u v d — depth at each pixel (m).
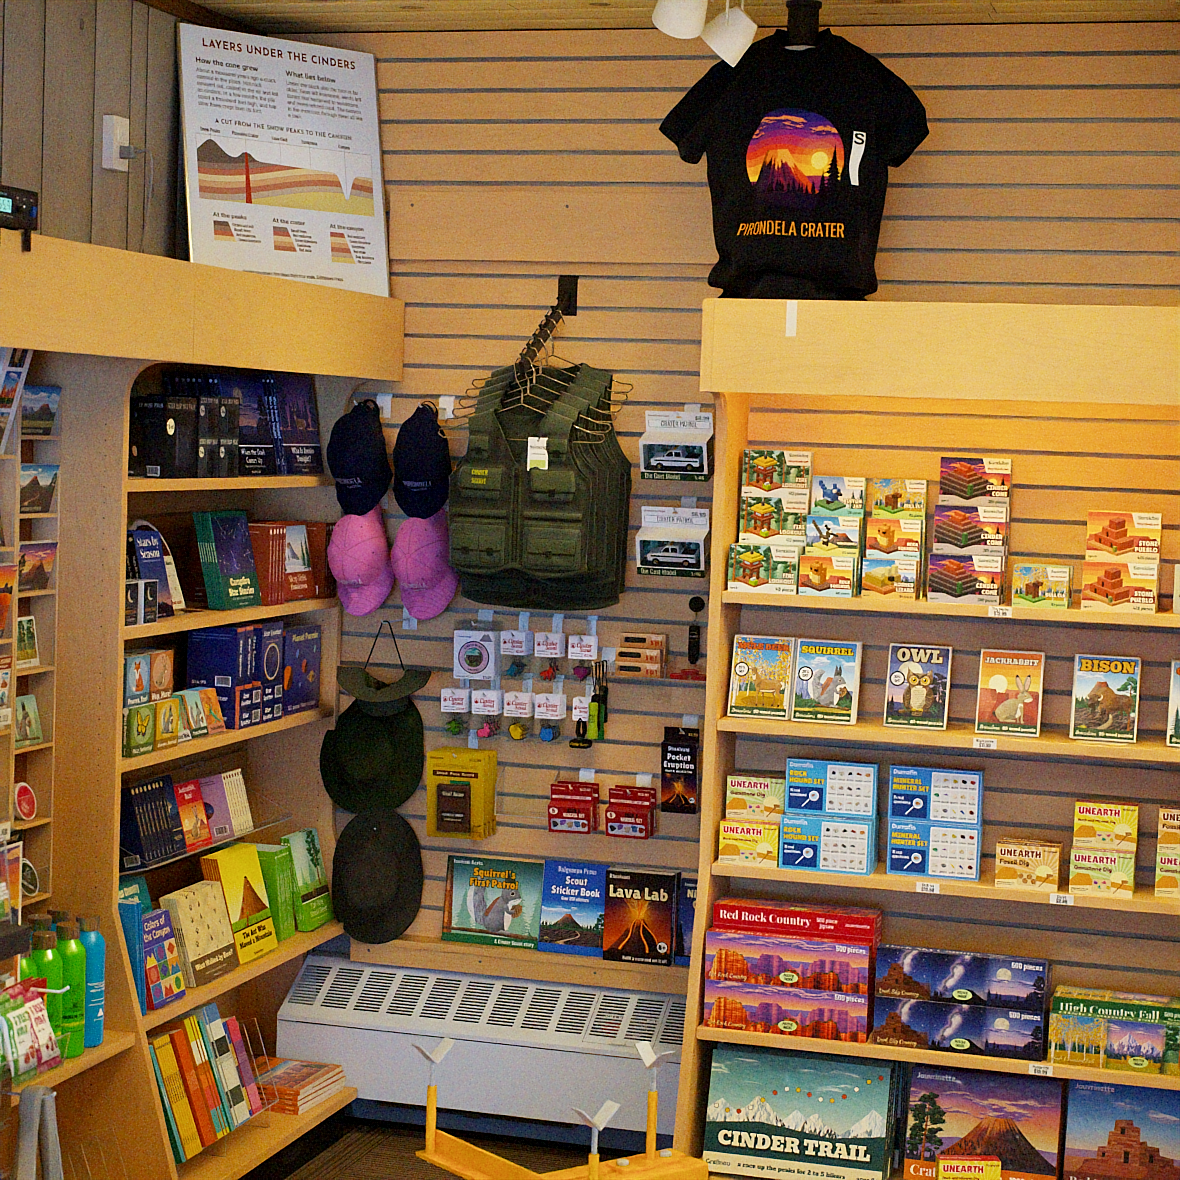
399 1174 5.657
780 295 5.196
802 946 5.273
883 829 5.491
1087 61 5.538
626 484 5.780
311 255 5.838
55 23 5.102
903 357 5.043
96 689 4.954
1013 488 5.370
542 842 6.005
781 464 5.416
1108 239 5.545
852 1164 5.223
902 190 5.672
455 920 6.047
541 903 5.982
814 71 5.198
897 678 5.335
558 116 5.898
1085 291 5.565
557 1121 5.804
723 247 5.269
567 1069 5.776
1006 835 5.414
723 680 5.423
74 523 4.949
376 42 6.020
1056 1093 5.247
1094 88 5.549
